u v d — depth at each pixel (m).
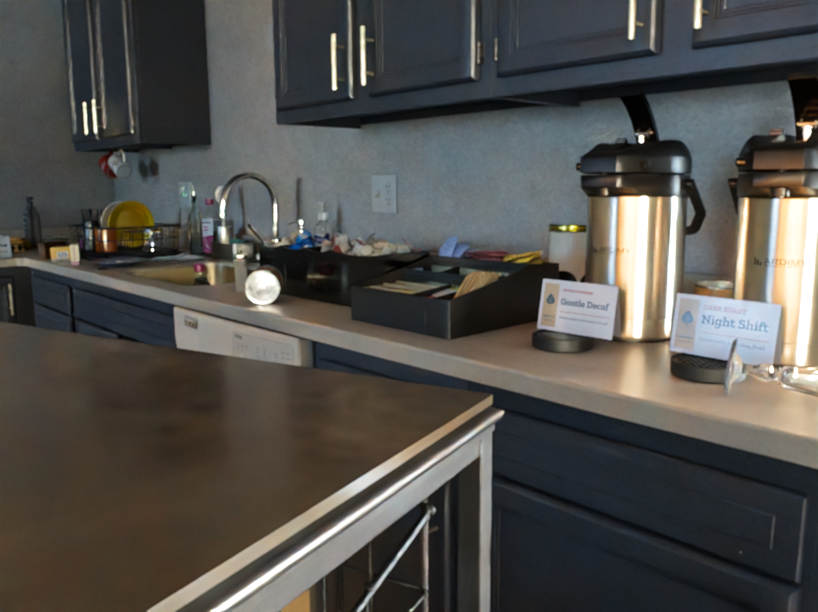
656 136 1.258
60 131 3.596
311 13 1.855
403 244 1.626
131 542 0.281
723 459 0.883
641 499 0.953
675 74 1.180
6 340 0.664
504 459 1.130
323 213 2.336
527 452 1.090
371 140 2.225
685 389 0.960
